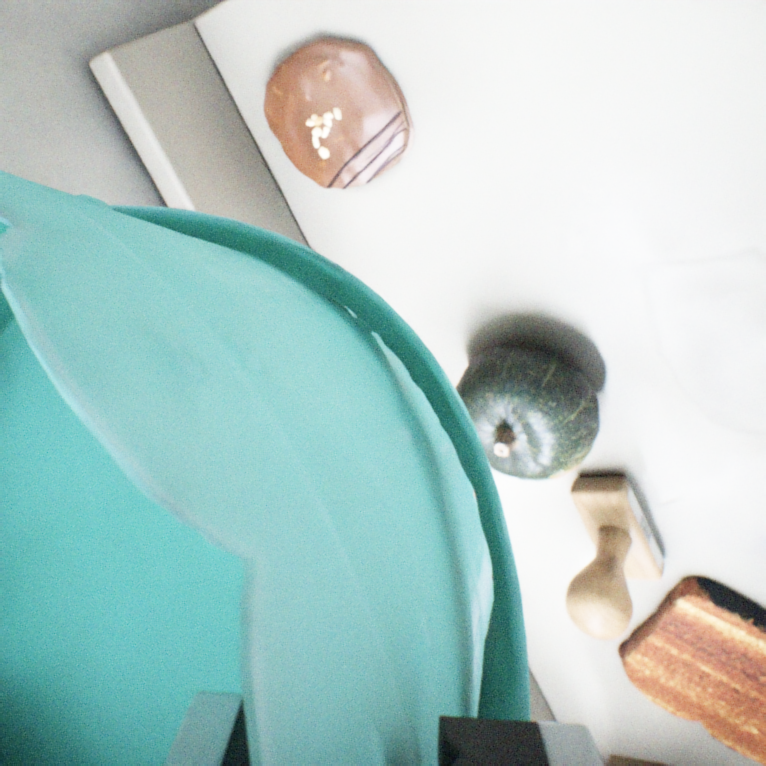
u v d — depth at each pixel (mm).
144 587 191
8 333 218
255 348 101
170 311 89
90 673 193
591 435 370
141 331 78
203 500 65
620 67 322
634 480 408
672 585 426
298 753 58
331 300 174
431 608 105
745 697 419
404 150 385
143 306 84
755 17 290
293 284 161
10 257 69
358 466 103
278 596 67
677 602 413
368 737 68
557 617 482
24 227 80
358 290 167
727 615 400
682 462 389
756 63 296
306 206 438
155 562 191
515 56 341
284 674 61
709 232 333
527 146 357
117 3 408
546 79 339
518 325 402
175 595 188
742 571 400
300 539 77
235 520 68
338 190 422
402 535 106
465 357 429
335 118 387
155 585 190
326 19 380
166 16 434
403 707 81
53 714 196
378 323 166
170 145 384
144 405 67
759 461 368
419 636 93
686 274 346
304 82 388
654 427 388
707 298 346
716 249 335
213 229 185
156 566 190
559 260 374
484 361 387
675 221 338
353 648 75
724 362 355
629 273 359
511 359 378
